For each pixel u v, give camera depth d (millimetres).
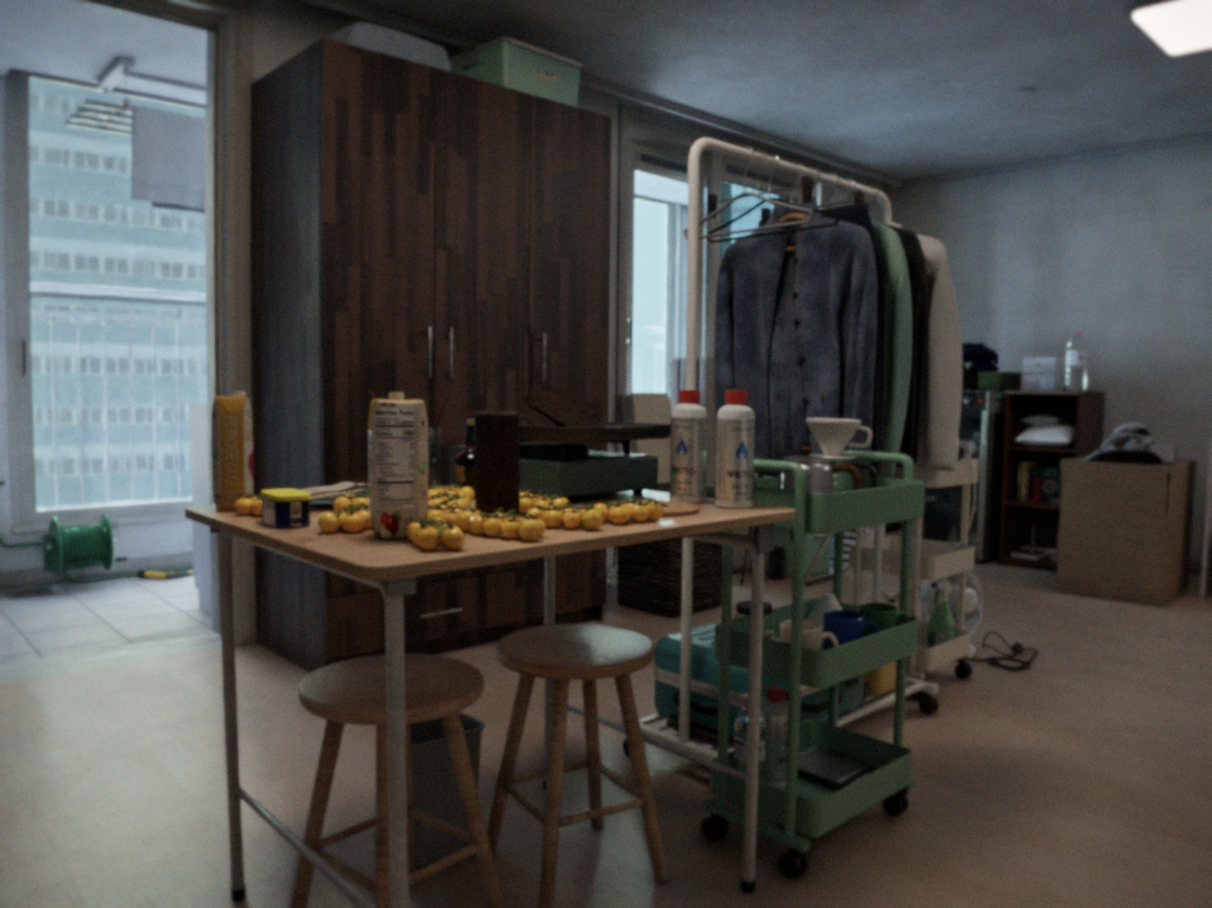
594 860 1768
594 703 1815
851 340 2193
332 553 1128
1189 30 3144
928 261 2423
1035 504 4776
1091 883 1665
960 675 2925
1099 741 2376
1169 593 4011
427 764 1708
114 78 3860
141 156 3769
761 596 1614
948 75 3871
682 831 1891
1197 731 2434
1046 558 4849
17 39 3470
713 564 3851
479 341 3149
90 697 2629
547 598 2053
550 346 3365
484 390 3175
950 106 4296
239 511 1444
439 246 3016
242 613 3217
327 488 1602
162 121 3818
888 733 2449
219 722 2464
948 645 2790
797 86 4073
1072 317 5121
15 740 2282
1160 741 2367
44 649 3097
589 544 1272
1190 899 1597
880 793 1835
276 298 3003
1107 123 4467
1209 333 4602
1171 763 2220
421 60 3054
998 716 2575
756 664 1621
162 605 3783
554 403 1830
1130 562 4002
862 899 1627
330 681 1461
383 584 1121
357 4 3211
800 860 1698
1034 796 2048
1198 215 4612
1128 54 3538
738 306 2439
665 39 3546
